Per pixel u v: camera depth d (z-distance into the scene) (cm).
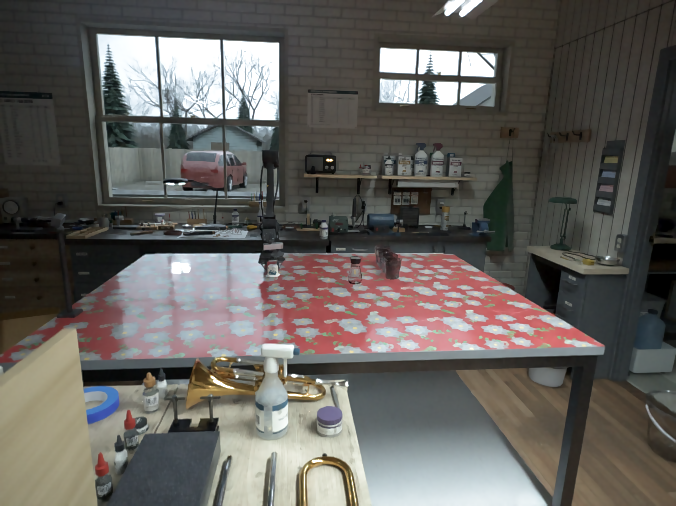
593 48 314.2
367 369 129.1
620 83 287.9
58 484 56.7
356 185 372.2
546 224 372.4
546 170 372.6
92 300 165.1
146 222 352.1
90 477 65.6
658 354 299.6
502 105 373.5
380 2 341.0
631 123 278.5
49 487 54.6
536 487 165.3
